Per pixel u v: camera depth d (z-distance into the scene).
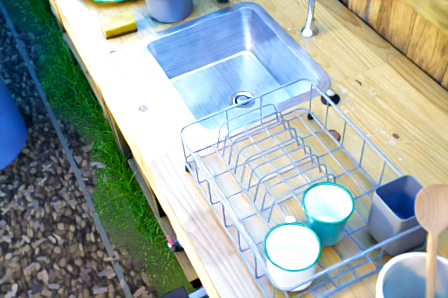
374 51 1.374
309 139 1.208
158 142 1.239
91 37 1.503
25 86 2.755
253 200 1.116
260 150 1.172
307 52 1.393
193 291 1.976
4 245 2.168
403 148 1.172
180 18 1.513
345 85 1.307
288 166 1.165
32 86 2.752
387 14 1.359
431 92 1.269
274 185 1.028
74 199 2.281
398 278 0.880
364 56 1.365
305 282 0.880
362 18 1.459
